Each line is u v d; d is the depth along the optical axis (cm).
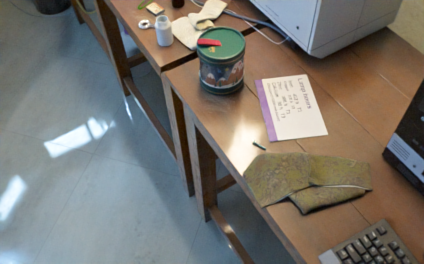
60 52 255.5
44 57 253.3
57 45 259.5
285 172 94.3
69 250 179.0
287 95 110.5
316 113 106.5
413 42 159.9
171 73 117.3
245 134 103.7
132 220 186.6
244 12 132.5
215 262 173.9
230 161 99.3
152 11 132.3
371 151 99.4
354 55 119.2
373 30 122.2
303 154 96.4
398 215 89.2
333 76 114.5
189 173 176.0
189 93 112.6
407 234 86.6
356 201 91.7
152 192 194.9
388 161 96.3
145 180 198.9
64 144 213.2
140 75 238.9
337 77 114.3
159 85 235.7
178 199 192.2
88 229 184.7
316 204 89.5
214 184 161.3
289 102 109.0
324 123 104.9
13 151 211.7
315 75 115.0
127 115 223.3
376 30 123.2
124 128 218.1
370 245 82.9
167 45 123.8
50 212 190.3
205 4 133.2
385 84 112.1
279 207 91.5
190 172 175.8
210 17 127.3
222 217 170.3
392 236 84.2
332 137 102.3
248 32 129.3
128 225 185.2
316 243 86.3
